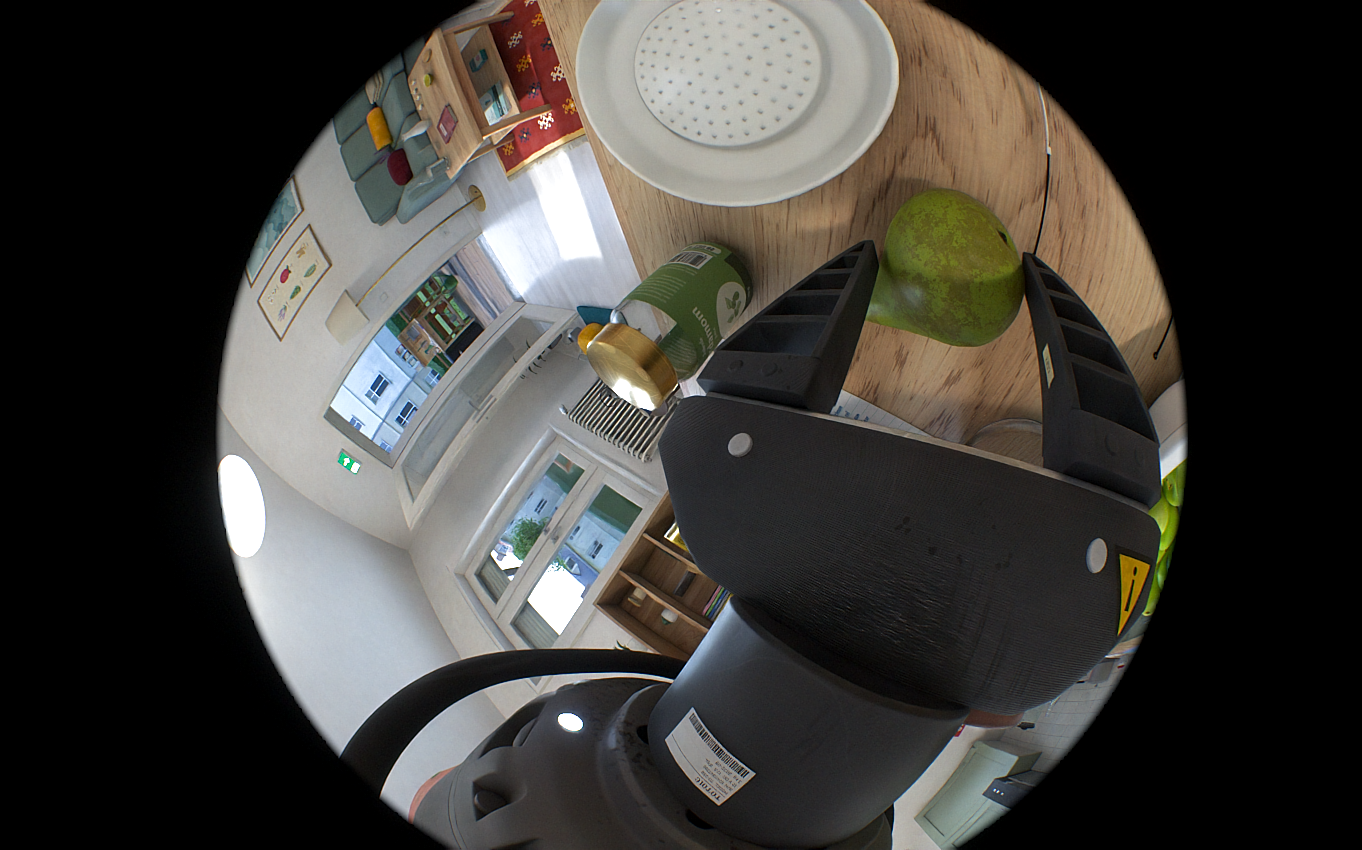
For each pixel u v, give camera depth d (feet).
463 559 6.416
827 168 0.257
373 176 1.785
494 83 1.397
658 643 4.271
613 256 4.825
